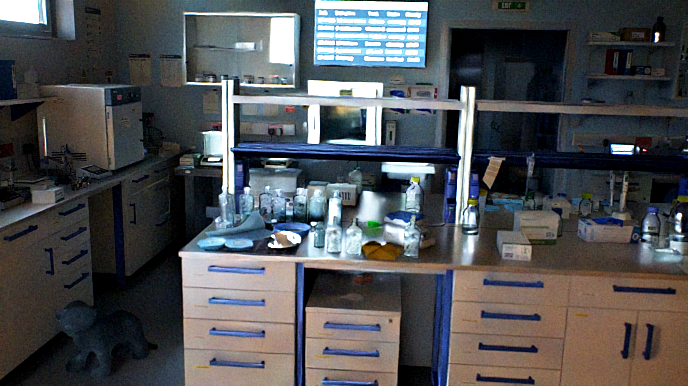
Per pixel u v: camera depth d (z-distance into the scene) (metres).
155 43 6.103
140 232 5.047
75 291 4.027
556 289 2.801
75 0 5.326
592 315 2.812
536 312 2.828
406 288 3.406
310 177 6.248
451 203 3.401
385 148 3.480
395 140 6.033
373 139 5.929
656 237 3.123
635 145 5.896
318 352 2.959
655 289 2.727
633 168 3.322
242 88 5.833
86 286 4.173
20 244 3.403
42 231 3.614
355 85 6.037
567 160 3.266
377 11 5.829
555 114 7.391
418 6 5.794
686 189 3.363
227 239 3.033
